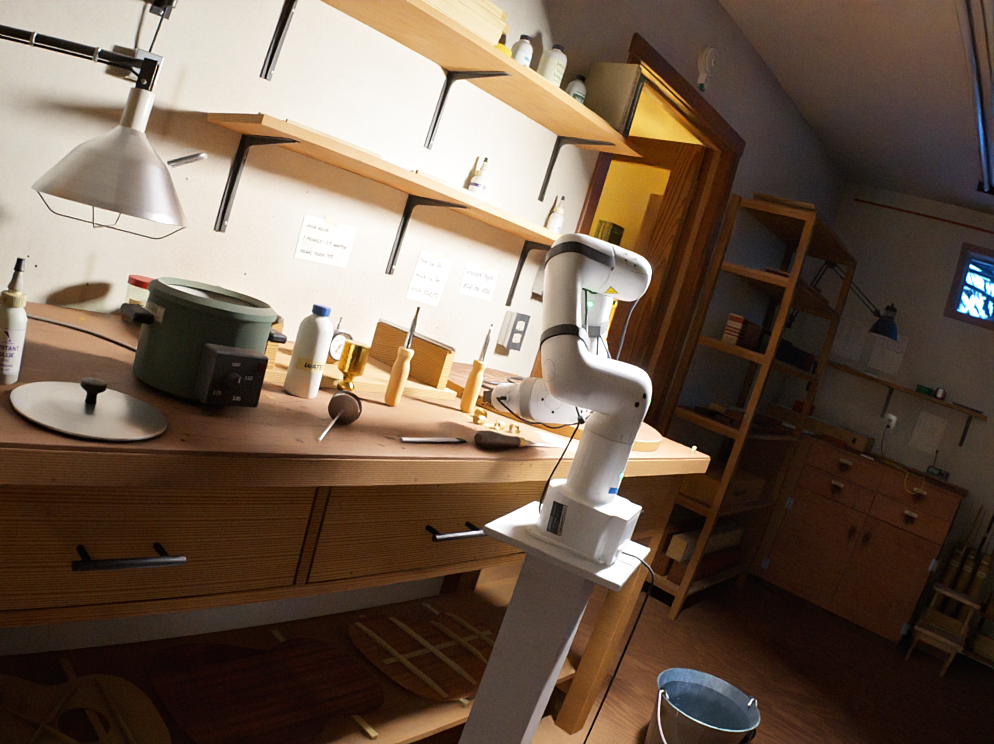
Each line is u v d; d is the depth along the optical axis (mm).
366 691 1515
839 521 3421
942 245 3701
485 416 1382
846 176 4018
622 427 1017
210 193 1345
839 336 4094
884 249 3938
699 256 2934
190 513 797
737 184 2987
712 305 3154
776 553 3626
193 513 800
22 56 990
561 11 1877
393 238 1727
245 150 1351
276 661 1514
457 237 1882
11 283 686
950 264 3665
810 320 4227
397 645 1759
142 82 948
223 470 757
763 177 3170
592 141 1962
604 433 1020
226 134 1325
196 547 816
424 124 1677
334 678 1525
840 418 4052
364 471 916
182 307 839
